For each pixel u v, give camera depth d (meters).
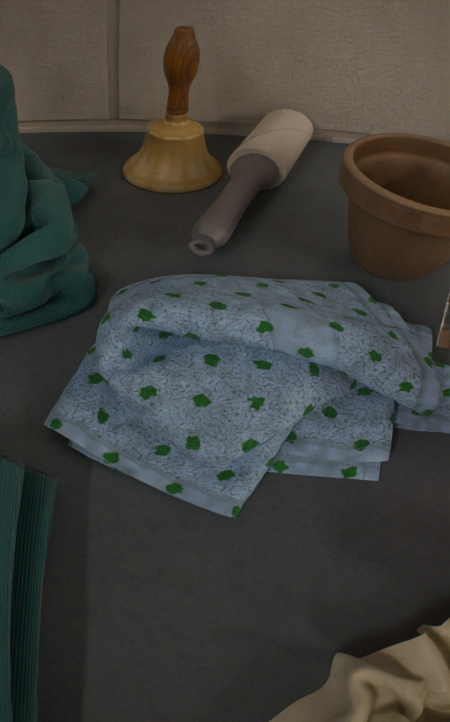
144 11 0.397
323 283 0.358
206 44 0.434
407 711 0.207
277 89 0.482
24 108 0.485
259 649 0.236
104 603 0.244
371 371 0.285
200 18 0.407
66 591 0.246
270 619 0.246
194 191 0.455
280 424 0.270
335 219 0.446
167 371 0.280
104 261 0.392
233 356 0.289
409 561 0.270
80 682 0.216
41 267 0.355
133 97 0.485
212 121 0.516
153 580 0.255
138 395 0.273
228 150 0.504
